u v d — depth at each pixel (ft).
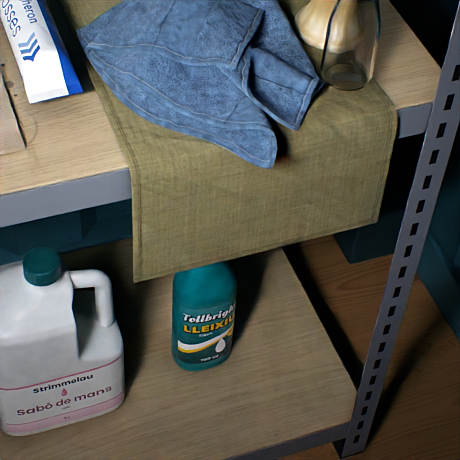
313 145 3.362
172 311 4.866
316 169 3.449
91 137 3.258
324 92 3.453
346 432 4.978
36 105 3.344
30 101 3.245
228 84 3.391
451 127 3.572
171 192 3.282
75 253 5.522
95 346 4.557
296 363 5.124
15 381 4.437
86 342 4.553
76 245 5.578
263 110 3.304
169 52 3.362
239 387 5.014
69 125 3.290
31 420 4.681
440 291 5.751
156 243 3.438
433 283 5.810
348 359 5.559
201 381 5.026
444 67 3.339
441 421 5.331
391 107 3.414
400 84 3.506
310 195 3.537
